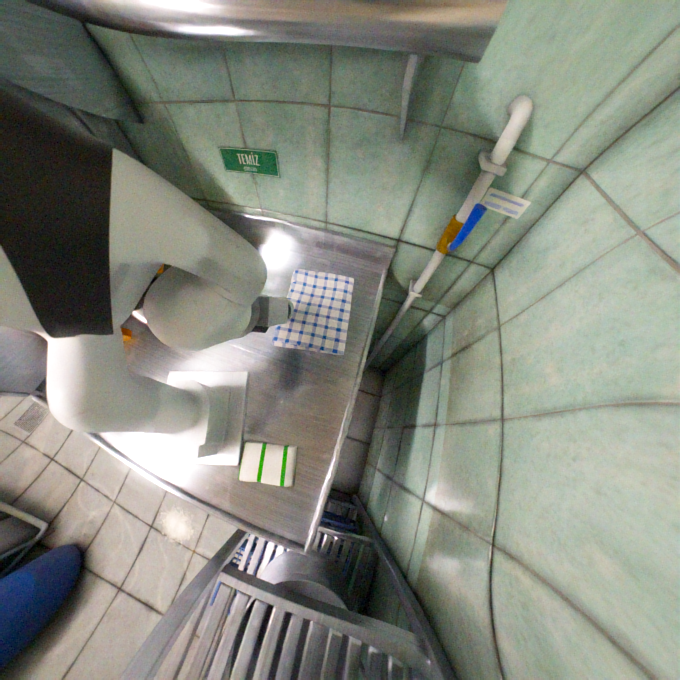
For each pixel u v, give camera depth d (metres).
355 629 0.244
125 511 0.937
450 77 0.233
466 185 0.352
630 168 0.206
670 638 0.128
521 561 0.196
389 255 0.548
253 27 0.102
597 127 0.224
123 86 0.344
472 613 0.224
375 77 0.259
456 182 0.355
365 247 0.551
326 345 0.500
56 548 0.822
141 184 0.089
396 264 0.583
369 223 0.498
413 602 0.308
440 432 0.510
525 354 0.317
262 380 0.465
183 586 0.808
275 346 0.503
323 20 0.093
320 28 0.096
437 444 0.503
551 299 0.287
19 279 0.069
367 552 0.542
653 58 0.190
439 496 0.411
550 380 0.254
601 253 0.215
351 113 0.312
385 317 0.834
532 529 0.199
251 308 0.234
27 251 0.065
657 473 0.136
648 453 0.141
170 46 0.279
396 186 0.402
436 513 0.394
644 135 0.206
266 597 0.260
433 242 0.484
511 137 0.235
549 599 0.168
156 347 0.490
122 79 0.335
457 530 0.316
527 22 0.187
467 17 0.082
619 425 0.160
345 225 0.525
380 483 0.791
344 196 0.457
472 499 0.317
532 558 0.188
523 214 0.352
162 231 0.101
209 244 0.126
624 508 0.144
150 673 0.154
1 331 0.340
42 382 0.444
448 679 0.216
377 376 1.368
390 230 0.496
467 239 0.445
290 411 0.437
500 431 0.318
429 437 0.555
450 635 0.240
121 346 0.229
